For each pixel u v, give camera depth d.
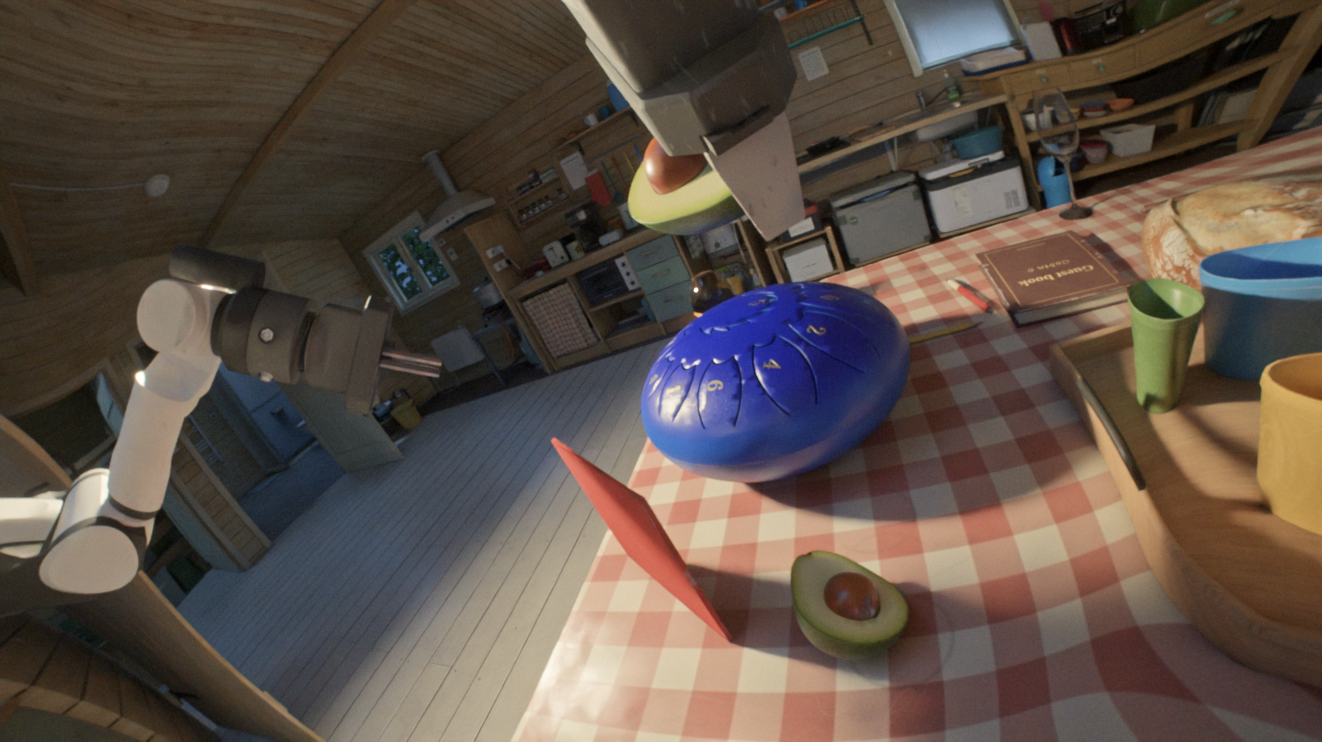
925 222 2.425
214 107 1.854
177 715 1.124
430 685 1.336
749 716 0.268
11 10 0.972
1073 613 0.203
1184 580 0.151
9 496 0.788
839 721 0.238
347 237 4.513
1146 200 0.508
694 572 0.407
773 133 0.156
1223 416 0.211
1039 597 0.231
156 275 2.839
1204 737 0.129
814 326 0.403
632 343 3.518
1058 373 0.364
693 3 0.121
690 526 0.463
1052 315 0.449
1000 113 2.411
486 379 4.701
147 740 0.839
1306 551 0.153
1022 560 0.261
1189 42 1.444
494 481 2.508
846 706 0.245
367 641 1.672
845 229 2.589
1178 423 0.232
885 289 0.725
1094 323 0.401
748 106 0.136
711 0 0.121
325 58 2.021
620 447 2.221
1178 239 0.312
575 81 3.159
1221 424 0.208
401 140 3.247
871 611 0.256
